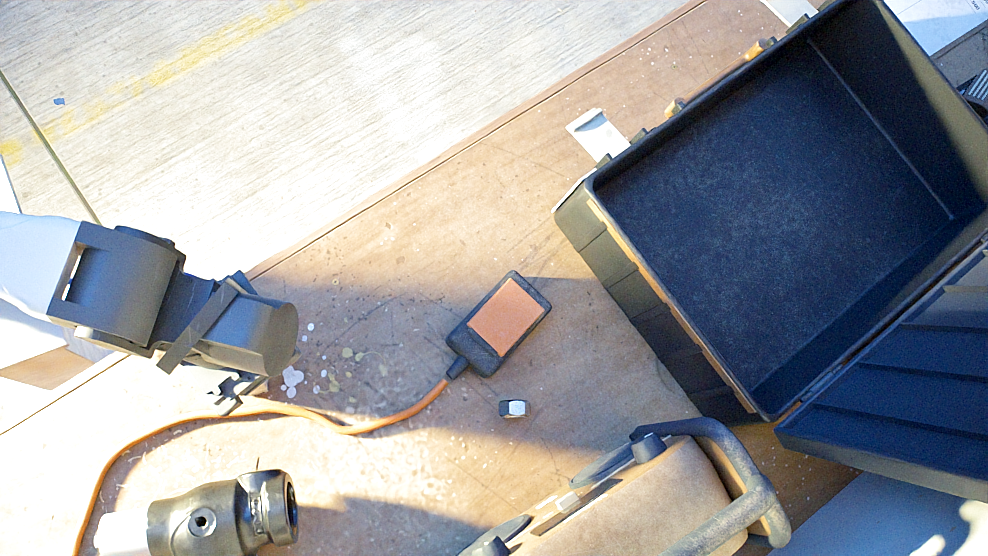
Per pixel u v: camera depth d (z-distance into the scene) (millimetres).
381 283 970
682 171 1056
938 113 1033
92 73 1875
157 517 823
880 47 1045
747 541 829
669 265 1026
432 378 956
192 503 823
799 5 1035
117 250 580
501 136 1034
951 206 1101
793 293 1046
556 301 1001
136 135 1862
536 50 2075
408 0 2044
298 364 934
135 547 821
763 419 873
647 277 892
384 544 910
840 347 928
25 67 1852
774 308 1037
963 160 1043
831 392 884
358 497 915
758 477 752
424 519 922
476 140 1027
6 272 554
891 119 1097
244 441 907
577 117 1057
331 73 1971
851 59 1092
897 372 848
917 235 1094
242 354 633
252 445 908
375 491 920
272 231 1868
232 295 620
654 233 1031
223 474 897
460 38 2046
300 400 927
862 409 826
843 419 830
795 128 1097
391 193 995
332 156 1928
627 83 1079
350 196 1916
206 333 619
